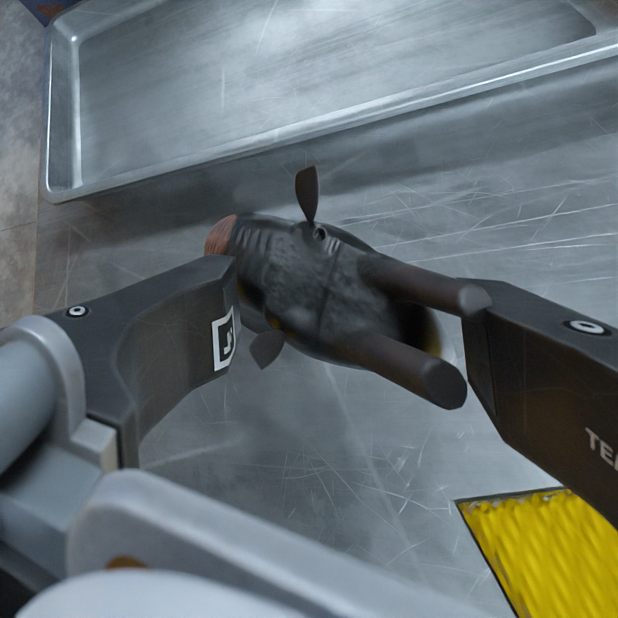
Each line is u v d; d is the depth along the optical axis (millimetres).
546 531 113
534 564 111
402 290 88
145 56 284
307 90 210
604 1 159
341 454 142
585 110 151
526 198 148
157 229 220
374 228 168
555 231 141
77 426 50
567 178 145
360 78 198
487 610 112
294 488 144
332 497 138
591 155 145
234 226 129
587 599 104
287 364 162
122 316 81
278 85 220
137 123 259
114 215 238
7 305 1260
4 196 1504
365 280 97
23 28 2017
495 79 147
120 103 275
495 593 113
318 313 100
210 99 239
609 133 145
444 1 195
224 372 98
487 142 162
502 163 157
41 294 238
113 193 246
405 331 91
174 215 218
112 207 242
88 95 296
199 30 269
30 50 1887
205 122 233
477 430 129
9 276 1311
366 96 193
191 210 215
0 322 1243
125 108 271
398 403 141
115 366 63
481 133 165
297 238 111
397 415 139
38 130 1584
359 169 182
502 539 116
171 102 253
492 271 144
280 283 107
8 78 1871
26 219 1392
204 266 109
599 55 148
